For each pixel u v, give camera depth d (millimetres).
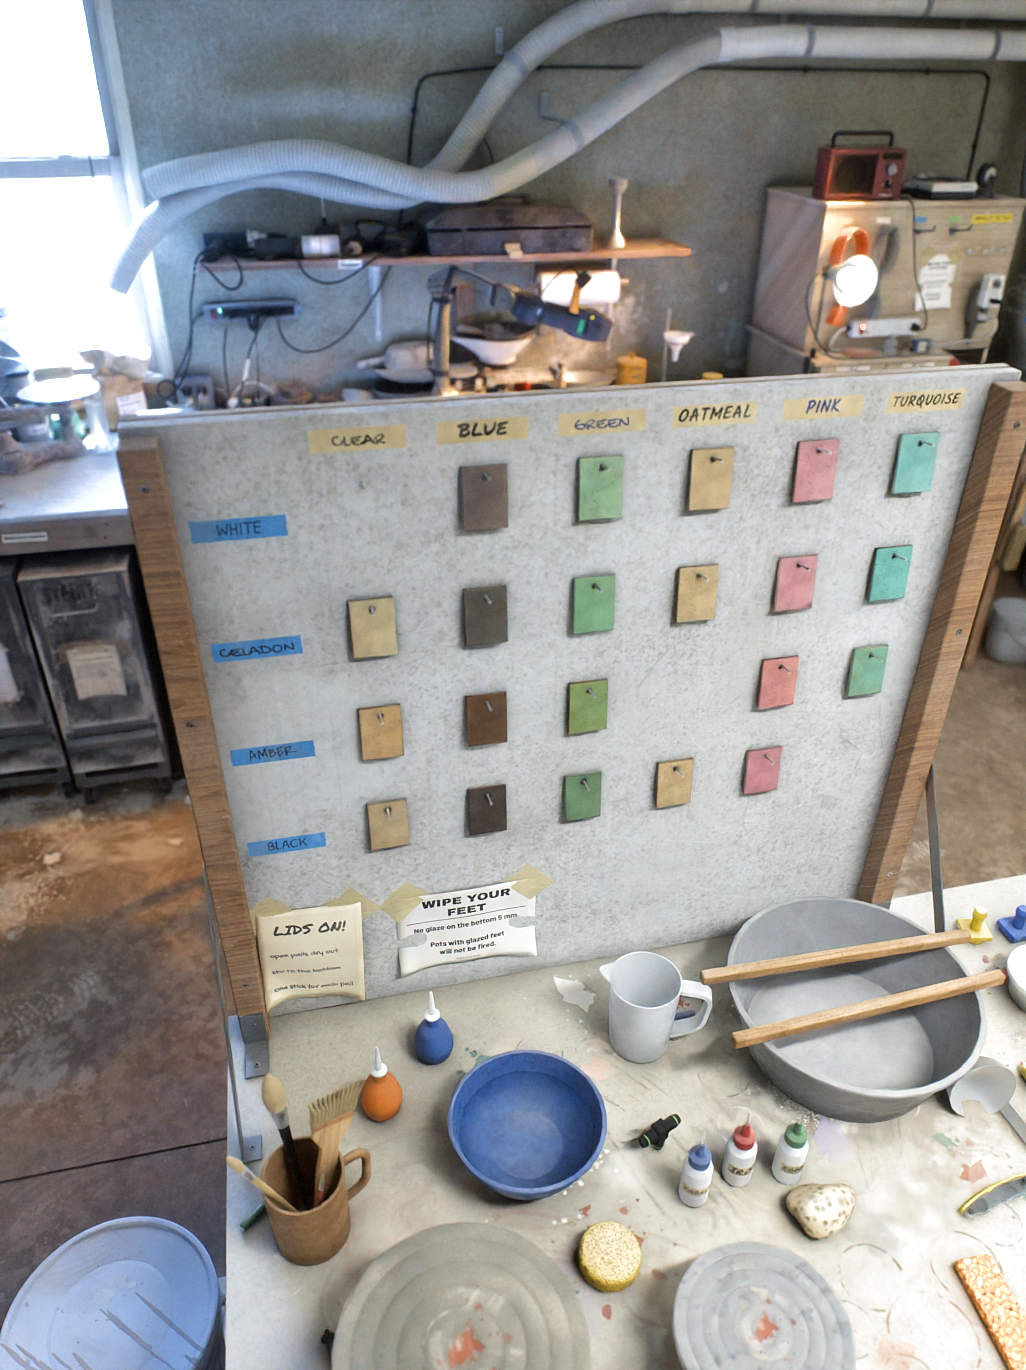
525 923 1439
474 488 1056
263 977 1370
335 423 994
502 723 1226
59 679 2793
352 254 3008
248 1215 1179
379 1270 1008
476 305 3375
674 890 1475
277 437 988
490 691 1209
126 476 937
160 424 957
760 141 3302
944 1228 1170
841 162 3026
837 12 3068
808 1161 1242
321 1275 1122
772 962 1347
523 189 3215
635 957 1372
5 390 2989
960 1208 1190
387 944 1398
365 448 1014
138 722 2923
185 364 3262
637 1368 1043
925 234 3166
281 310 3198
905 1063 1362
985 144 3477
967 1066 1227
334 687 1156
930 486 1182
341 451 1010
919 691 1349
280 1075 1342
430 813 1289
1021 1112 1300
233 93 2896
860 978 1487
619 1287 1098
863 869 1550
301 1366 1042
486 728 1224
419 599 1121
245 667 1116
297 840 1262
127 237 2901
